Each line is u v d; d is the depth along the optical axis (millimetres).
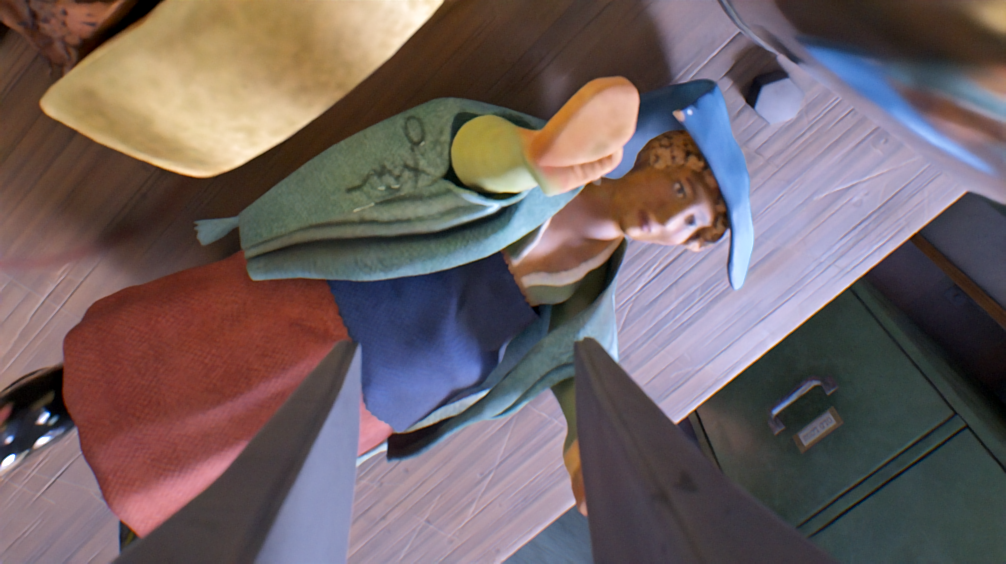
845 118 148
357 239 115
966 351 1314
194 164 80
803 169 152
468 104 126
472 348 116
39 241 151
